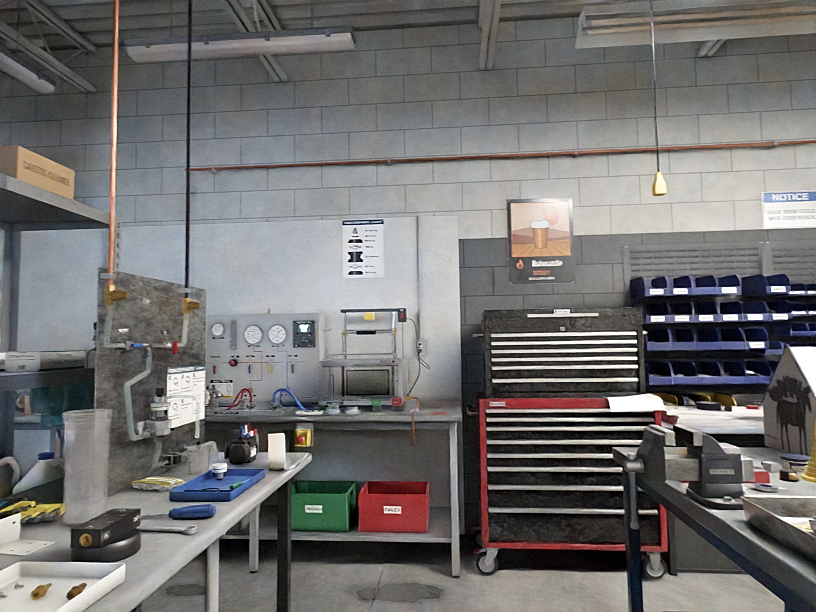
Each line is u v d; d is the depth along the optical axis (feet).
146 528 3.877
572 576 9.741
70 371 5.740
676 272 11.877
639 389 10.068
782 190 11.838
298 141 12.894
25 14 12.151
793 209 11.781
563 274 12.119
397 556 10.755
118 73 13.425
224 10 12.198
